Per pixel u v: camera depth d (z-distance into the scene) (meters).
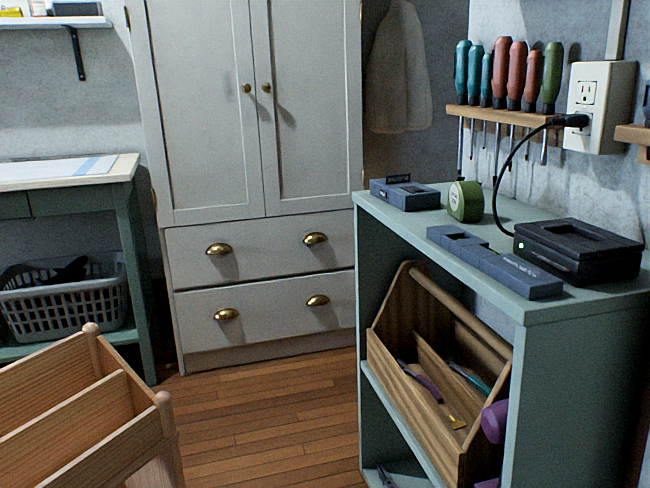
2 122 2.130
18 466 1.041
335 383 2.095
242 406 1.974
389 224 0.858
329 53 1.926
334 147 2.040
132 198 2.258
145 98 1.803
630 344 0.576
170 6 1.744
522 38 0.868
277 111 1.941
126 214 1.887
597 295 0.550
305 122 1.981
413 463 1.255
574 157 0.784
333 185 2.088
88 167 1.935
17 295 1.908
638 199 0.680
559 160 0.817
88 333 1.258
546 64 0.754
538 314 0.528
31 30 2.059
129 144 2.281
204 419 1.908
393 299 1.090
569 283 0.578
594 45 0.721
